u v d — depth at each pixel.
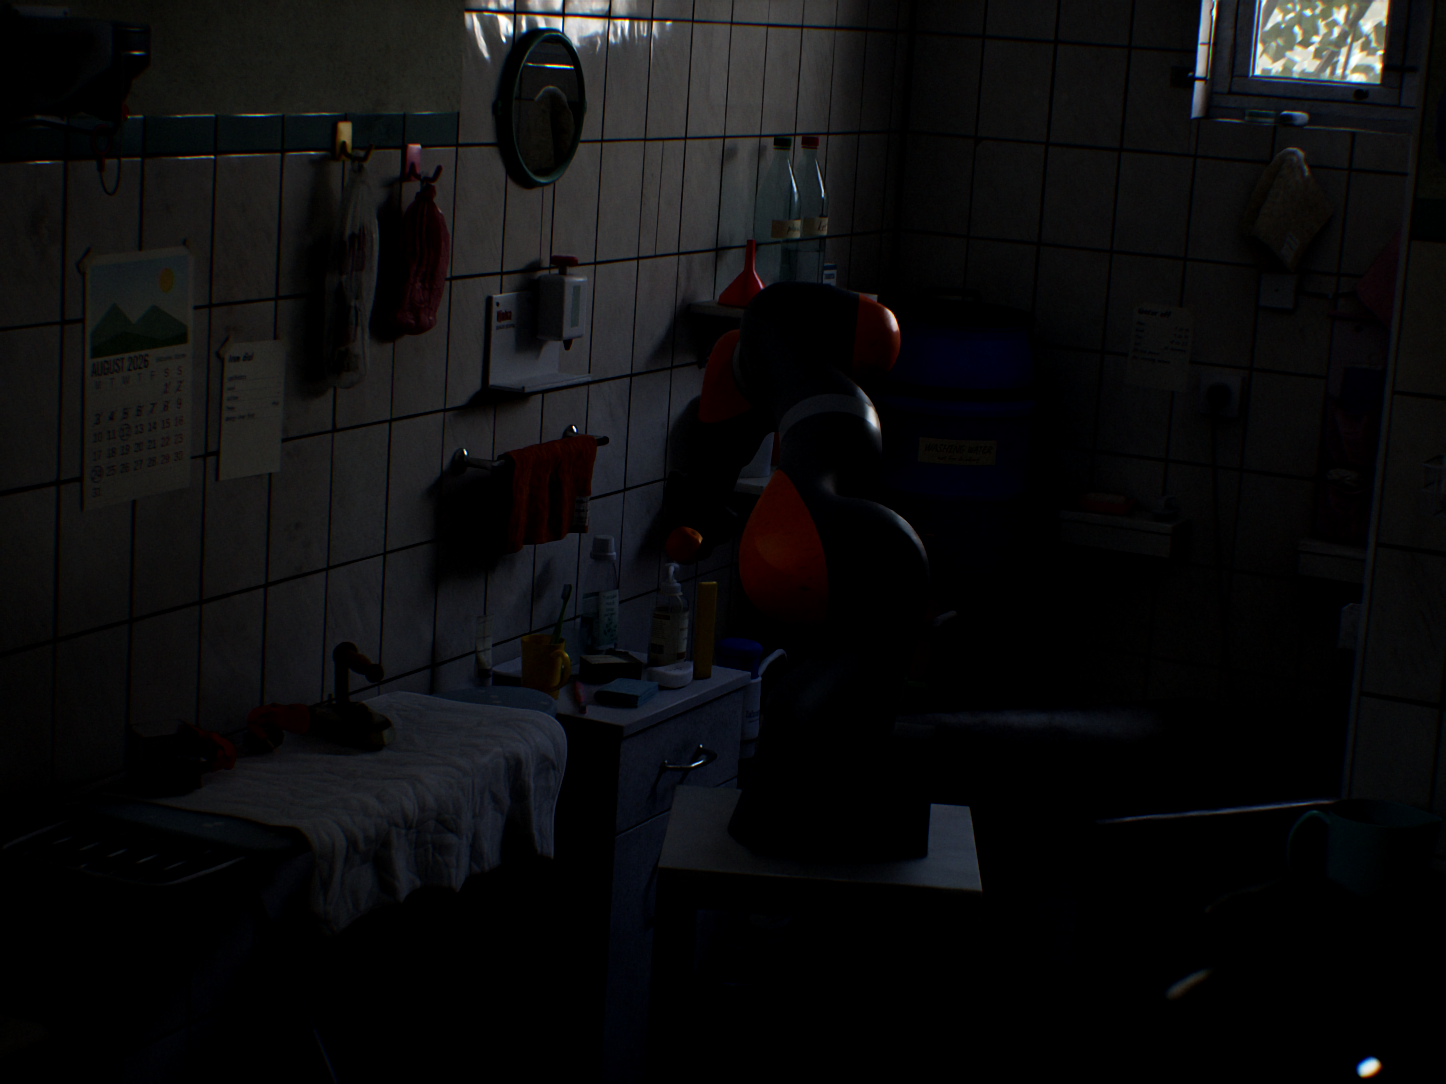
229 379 3.970
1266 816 4.583
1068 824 5.067
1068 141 5.874
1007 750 5.058
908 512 5.698
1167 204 5.801
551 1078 4.626
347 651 4.100
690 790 3.910
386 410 4.350
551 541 4.883
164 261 3.800
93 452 3.721
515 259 4.640
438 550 4.548
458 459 4.549
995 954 4.736
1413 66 5.654
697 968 4.869
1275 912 1.137
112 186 3.683
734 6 5.231
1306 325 5.712
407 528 4.454
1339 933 1.140
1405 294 3.795
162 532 3.882
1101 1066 4.530
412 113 4.301
